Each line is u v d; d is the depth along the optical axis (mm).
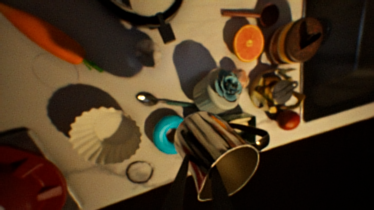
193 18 377
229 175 239
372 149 1984
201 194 197
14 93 337
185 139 212
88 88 361
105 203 438
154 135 391
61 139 375
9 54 322
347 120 579
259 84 428
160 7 308
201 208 1657
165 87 399
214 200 141
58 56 312
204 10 379
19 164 349
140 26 345
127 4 289
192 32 384
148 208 1502
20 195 326
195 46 393
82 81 356
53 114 359
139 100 386
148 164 439
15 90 336
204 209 1670
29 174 353
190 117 228
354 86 638
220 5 385
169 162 454
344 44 692
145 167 439
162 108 410
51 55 334
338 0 636
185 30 379
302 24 367
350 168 2049
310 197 2017
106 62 357
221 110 364
